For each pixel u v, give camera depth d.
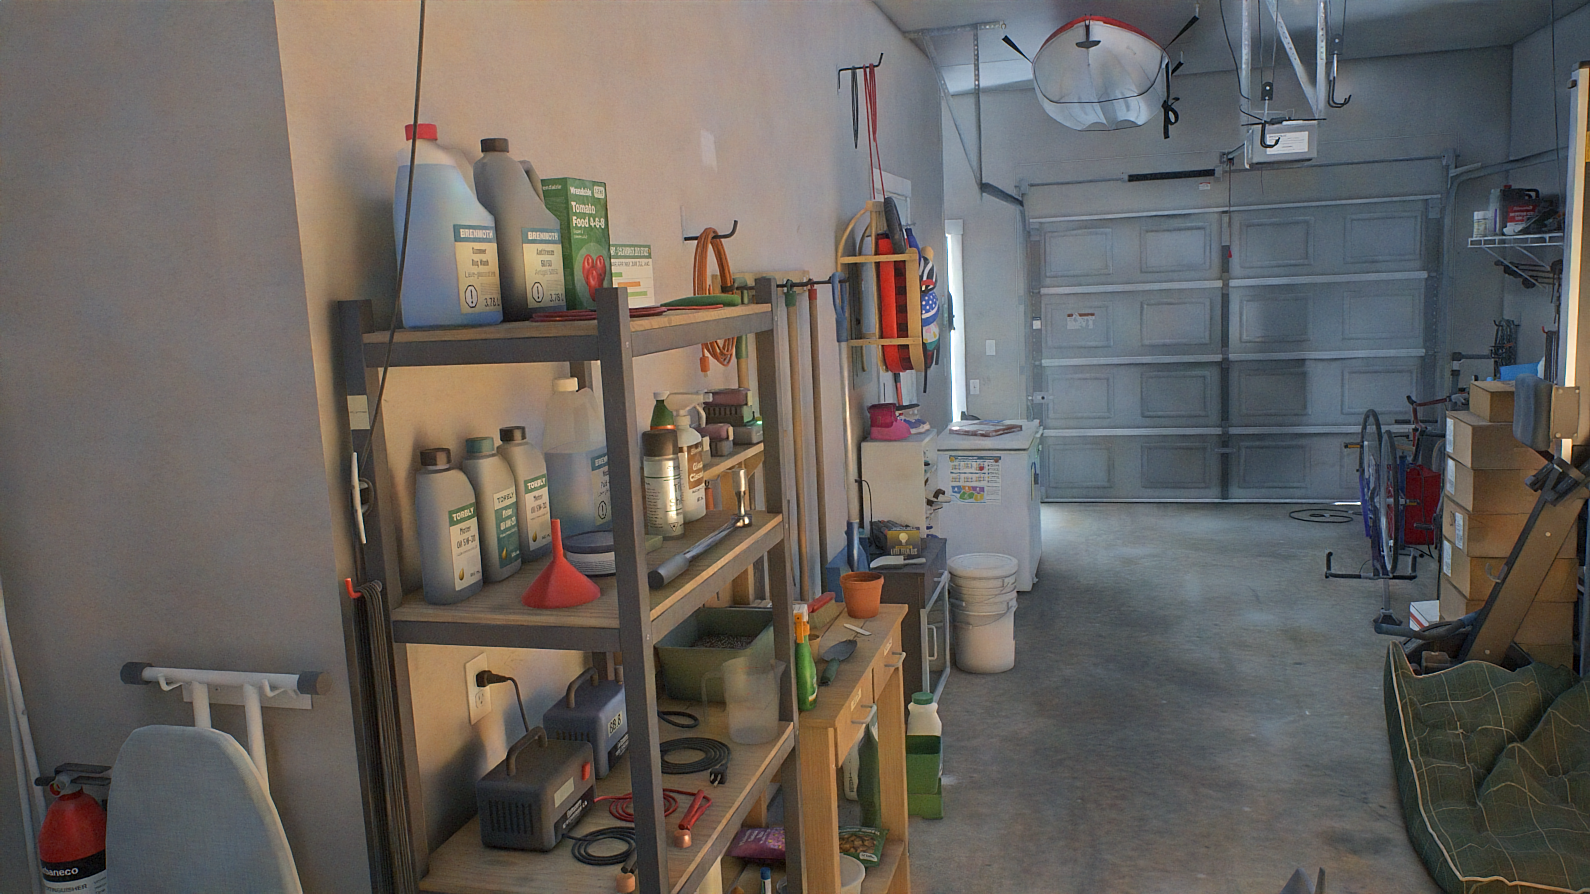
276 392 1.750
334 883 1.863
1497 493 4.351
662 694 2.702
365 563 1.790
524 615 1.734
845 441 4.052
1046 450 9.029
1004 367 9.027
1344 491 8.499
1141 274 8.645
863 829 3.331
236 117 1.695
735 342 3.252
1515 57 7.759
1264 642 5.583
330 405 1.760
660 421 2.599
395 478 1.915
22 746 1.939
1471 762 3.660
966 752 4.499
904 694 4.659
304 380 1.733
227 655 1.851
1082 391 8.888
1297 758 4.297
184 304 1.770
